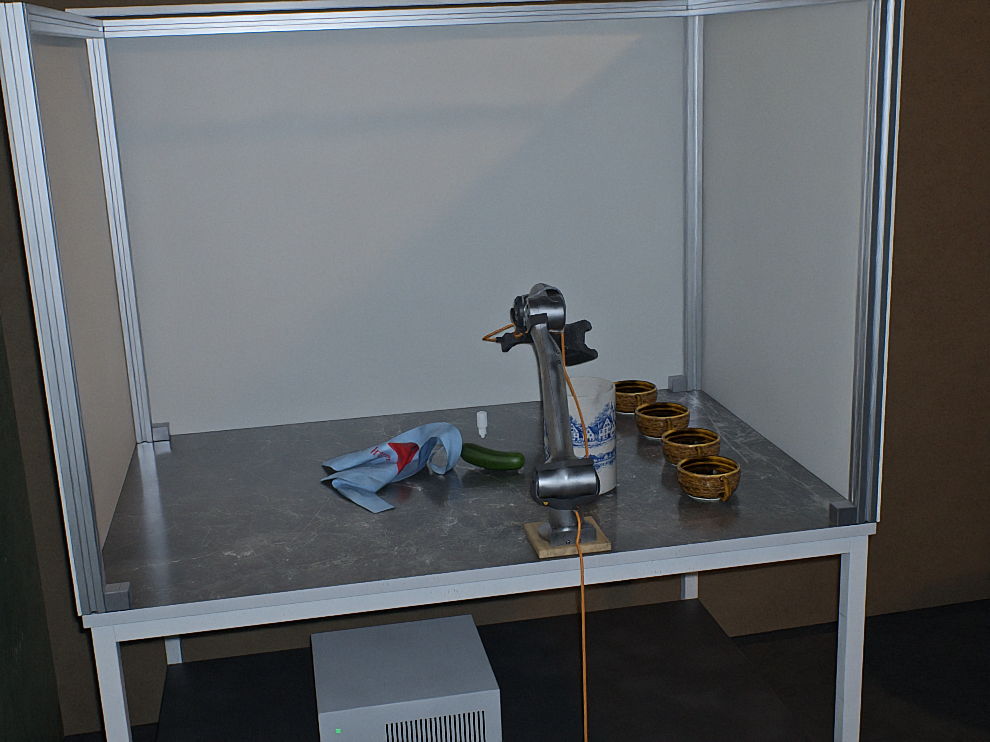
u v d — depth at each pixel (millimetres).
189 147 2801
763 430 2770
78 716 3177
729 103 2800
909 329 3435
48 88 2143
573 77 2930
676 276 3110
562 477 2176
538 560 2158
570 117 2953
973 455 3590
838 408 2381
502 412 3039
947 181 3344
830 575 3585
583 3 2850
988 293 3462
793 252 2525
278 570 2161
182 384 2938
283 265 2912
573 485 2177
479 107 2905
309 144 2851
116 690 2071
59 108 2240
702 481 2381
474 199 2959
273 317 2939
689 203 3025
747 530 2251
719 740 2632
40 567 3055
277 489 2565
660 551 2192
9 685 2590
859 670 2353
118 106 2749
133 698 3198
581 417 2359
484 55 2876
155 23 2682
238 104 2798
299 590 2079
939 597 3692
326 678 2526
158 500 2529
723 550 2217
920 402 3504
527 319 2324
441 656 2598
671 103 2992
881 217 2116
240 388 2968
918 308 3424
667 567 2215
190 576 2151
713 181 2944
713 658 2981
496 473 2606
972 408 3548
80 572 1996
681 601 3290
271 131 2827
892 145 2078
